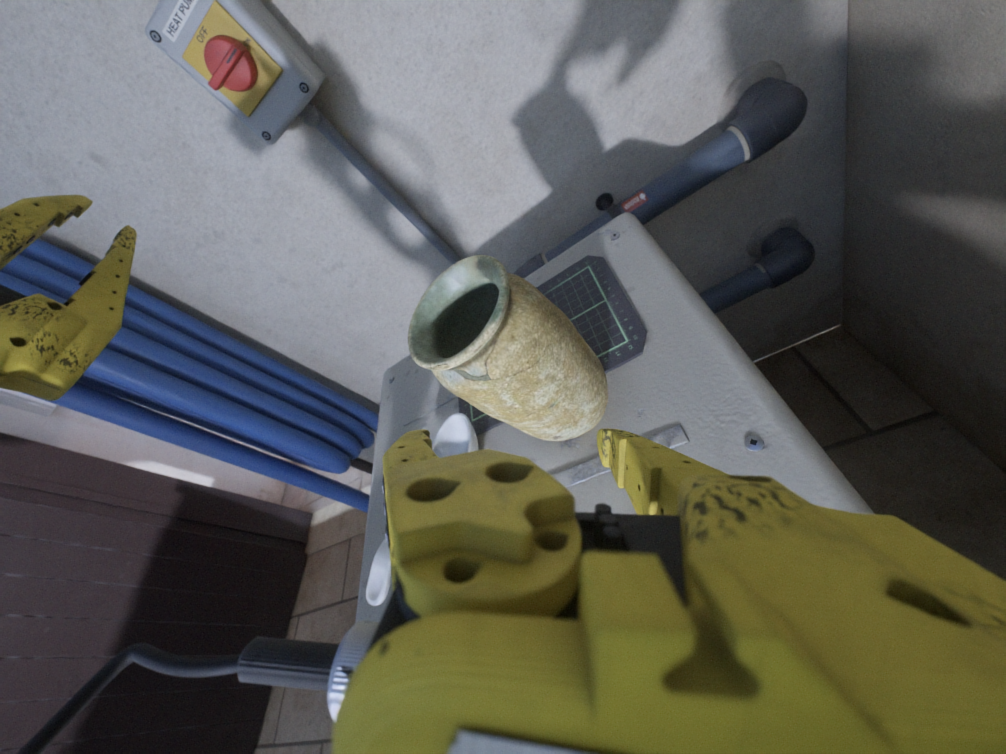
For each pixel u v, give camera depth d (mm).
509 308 173
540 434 231
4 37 416
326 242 637
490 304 230
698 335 246
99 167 520
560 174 590
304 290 705
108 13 410
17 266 524
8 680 1038
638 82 508
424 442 99
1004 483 657
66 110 470
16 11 402
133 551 1332
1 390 1473
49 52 429
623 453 99
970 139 418
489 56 472
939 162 467
